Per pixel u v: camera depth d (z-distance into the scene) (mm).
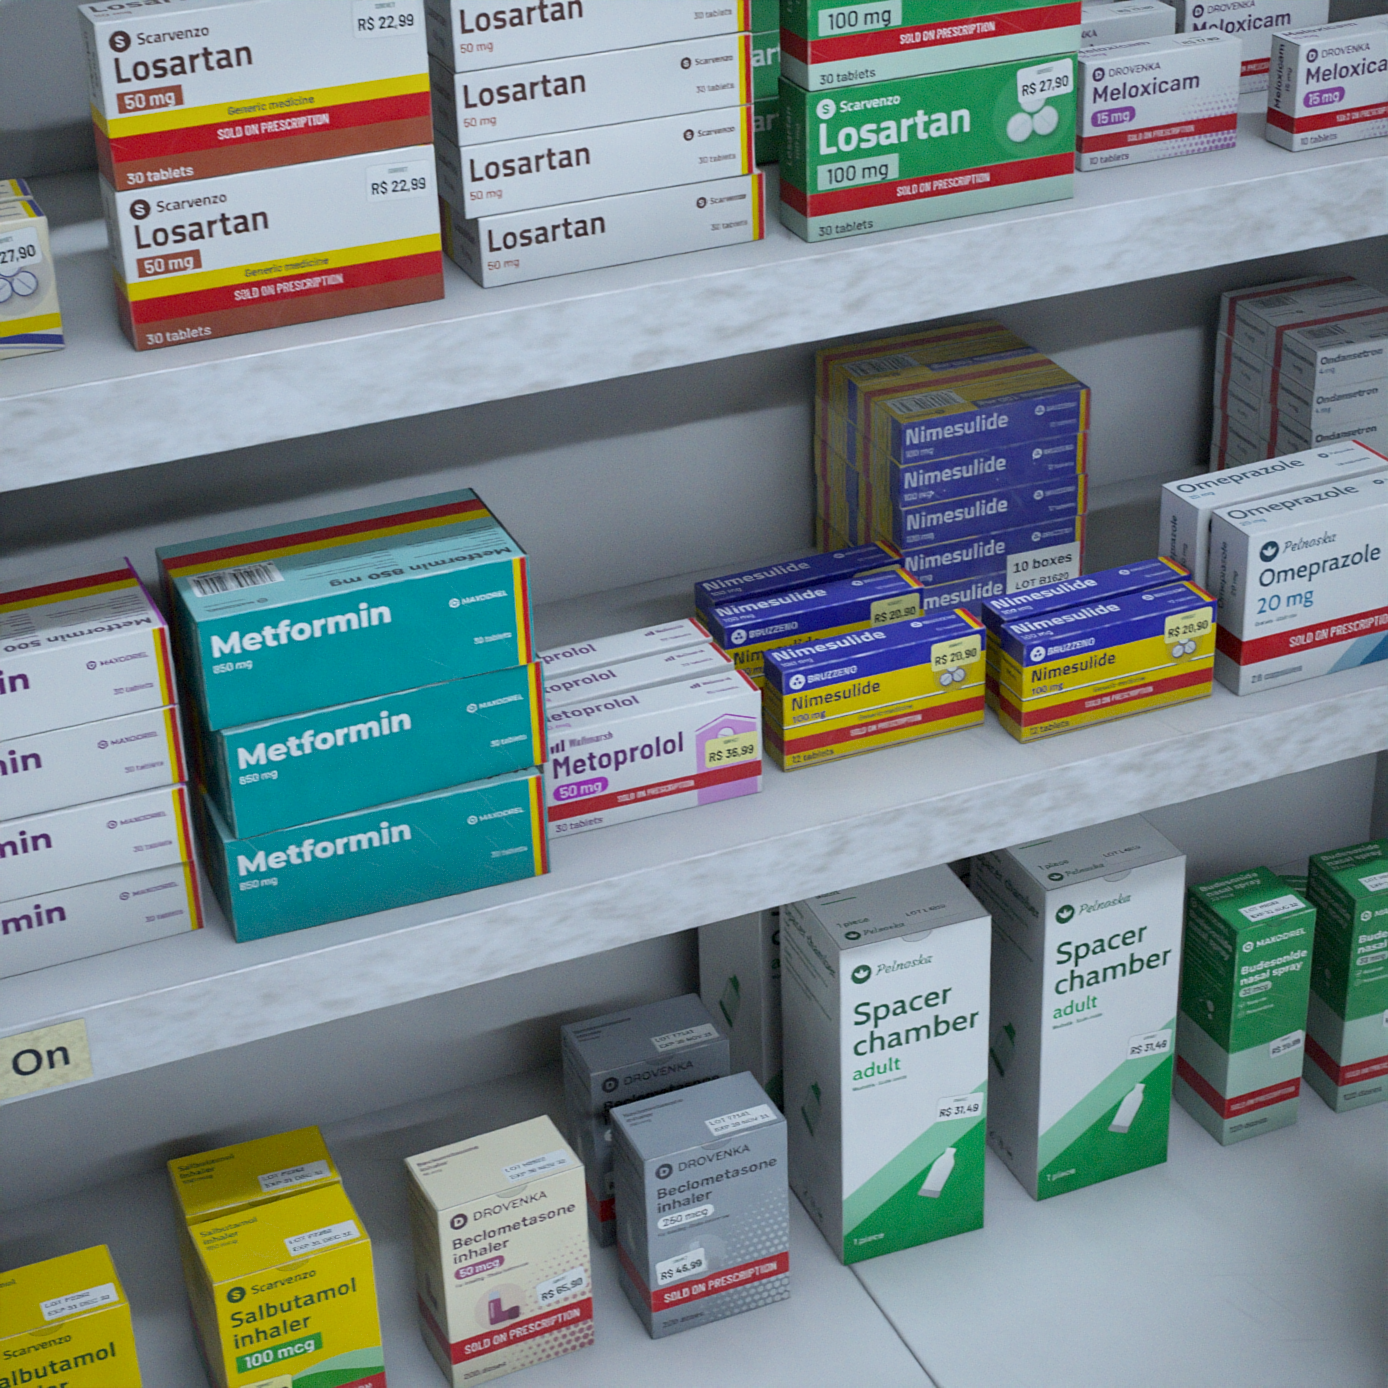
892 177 942
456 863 992
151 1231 1214
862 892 1139
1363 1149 1236
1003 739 1084
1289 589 1094
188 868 971
